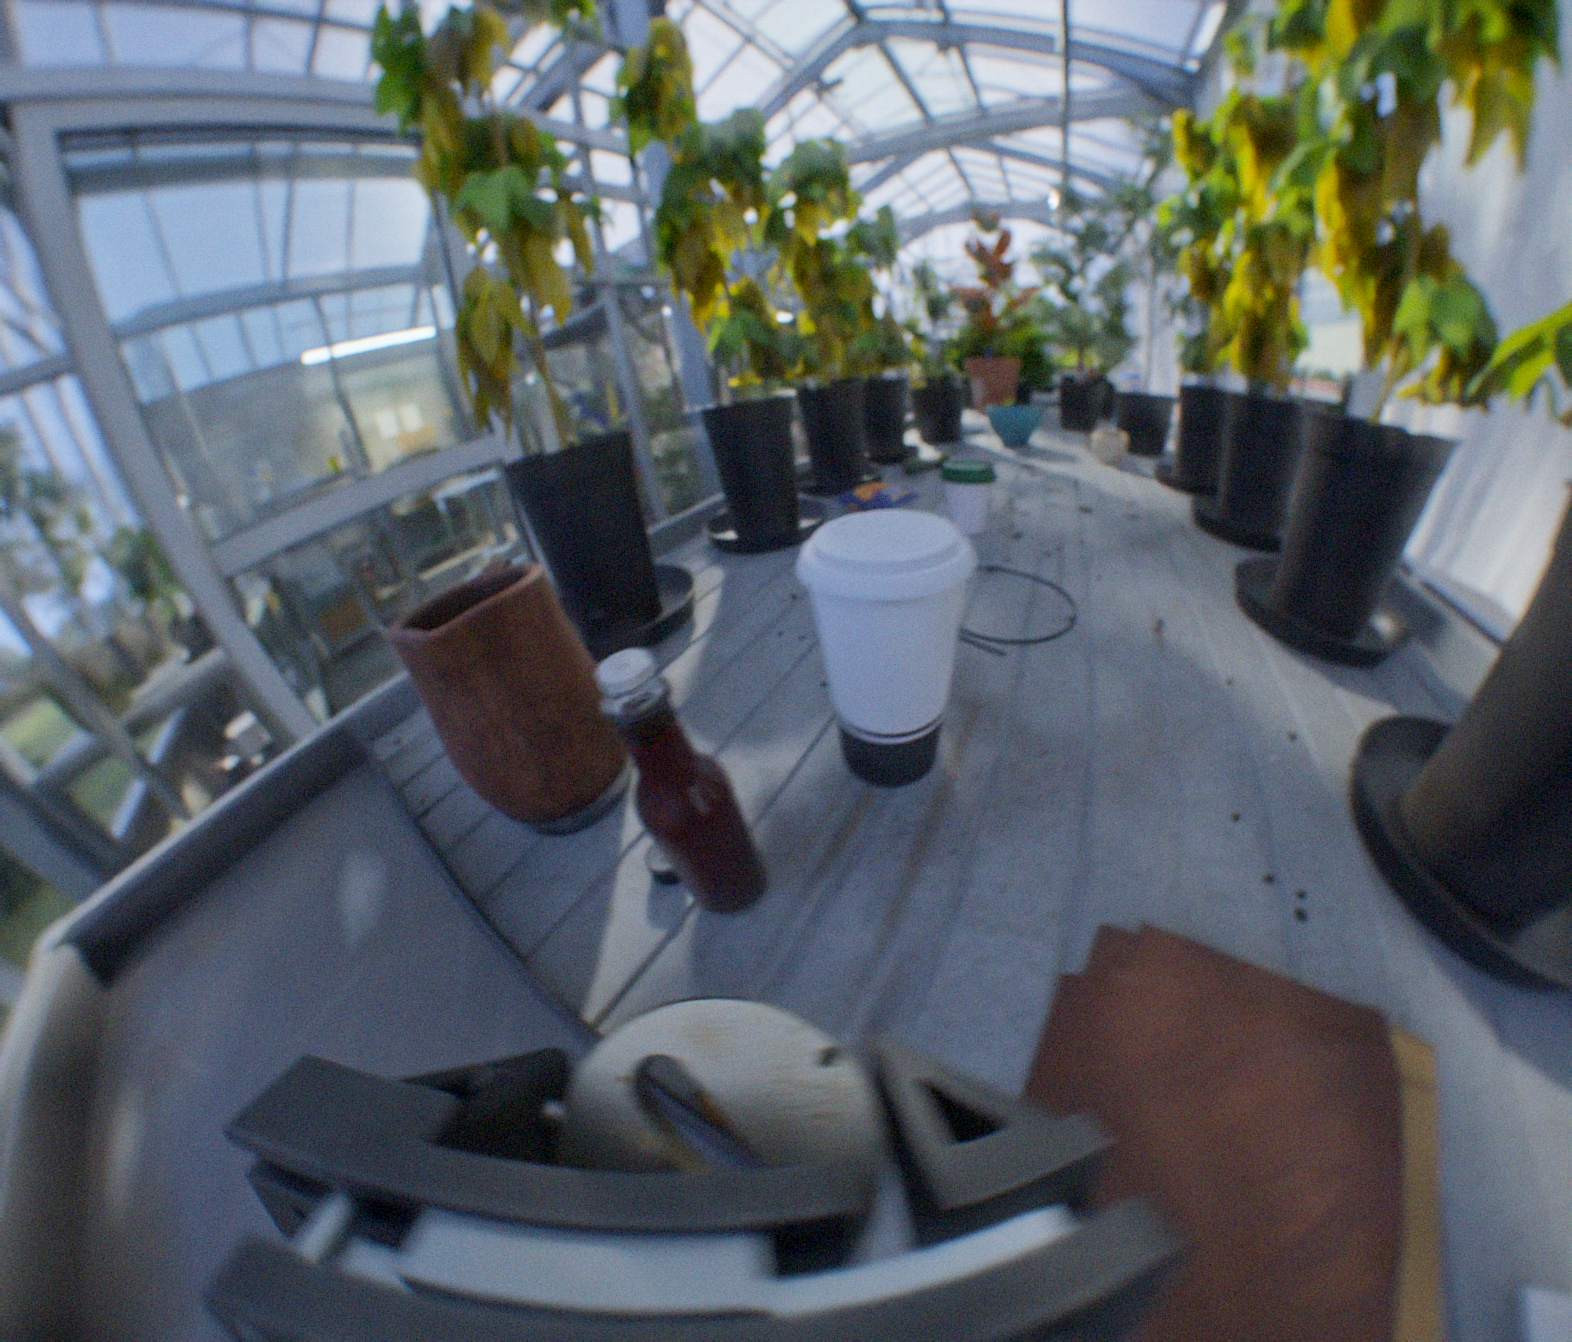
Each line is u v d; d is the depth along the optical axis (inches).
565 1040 6.03
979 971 6.75
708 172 16.37
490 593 10.80
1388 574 9.14
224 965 5.65
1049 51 72.28
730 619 20.37
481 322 11.45
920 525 8.72
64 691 11.69
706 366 78.09
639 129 16.61
